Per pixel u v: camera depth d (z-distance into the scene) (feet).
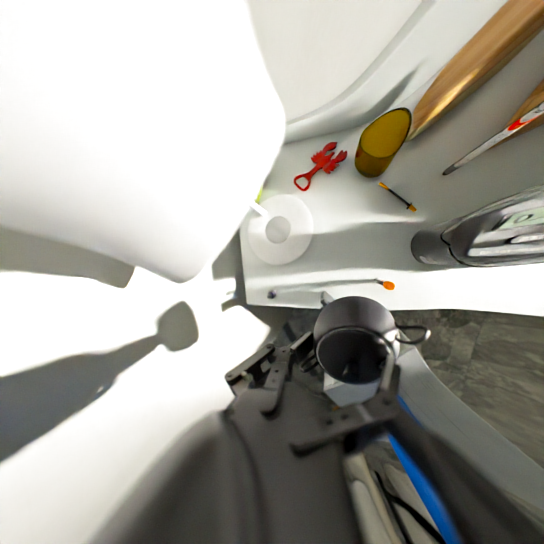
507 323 2.347
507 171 0.565
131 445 0.502
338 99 0.599
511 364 2.466
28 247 0.343
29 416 0.363
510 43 0.493
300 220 0.986
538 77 0.543
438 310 2.714
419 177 0.654
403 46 0.521
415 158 0.643
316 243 1.026
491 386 2.628
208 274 1.087
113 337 0.448
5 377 0.339
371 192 0.808
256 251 1.169
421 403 0.863
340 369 0.352
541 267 0.584
